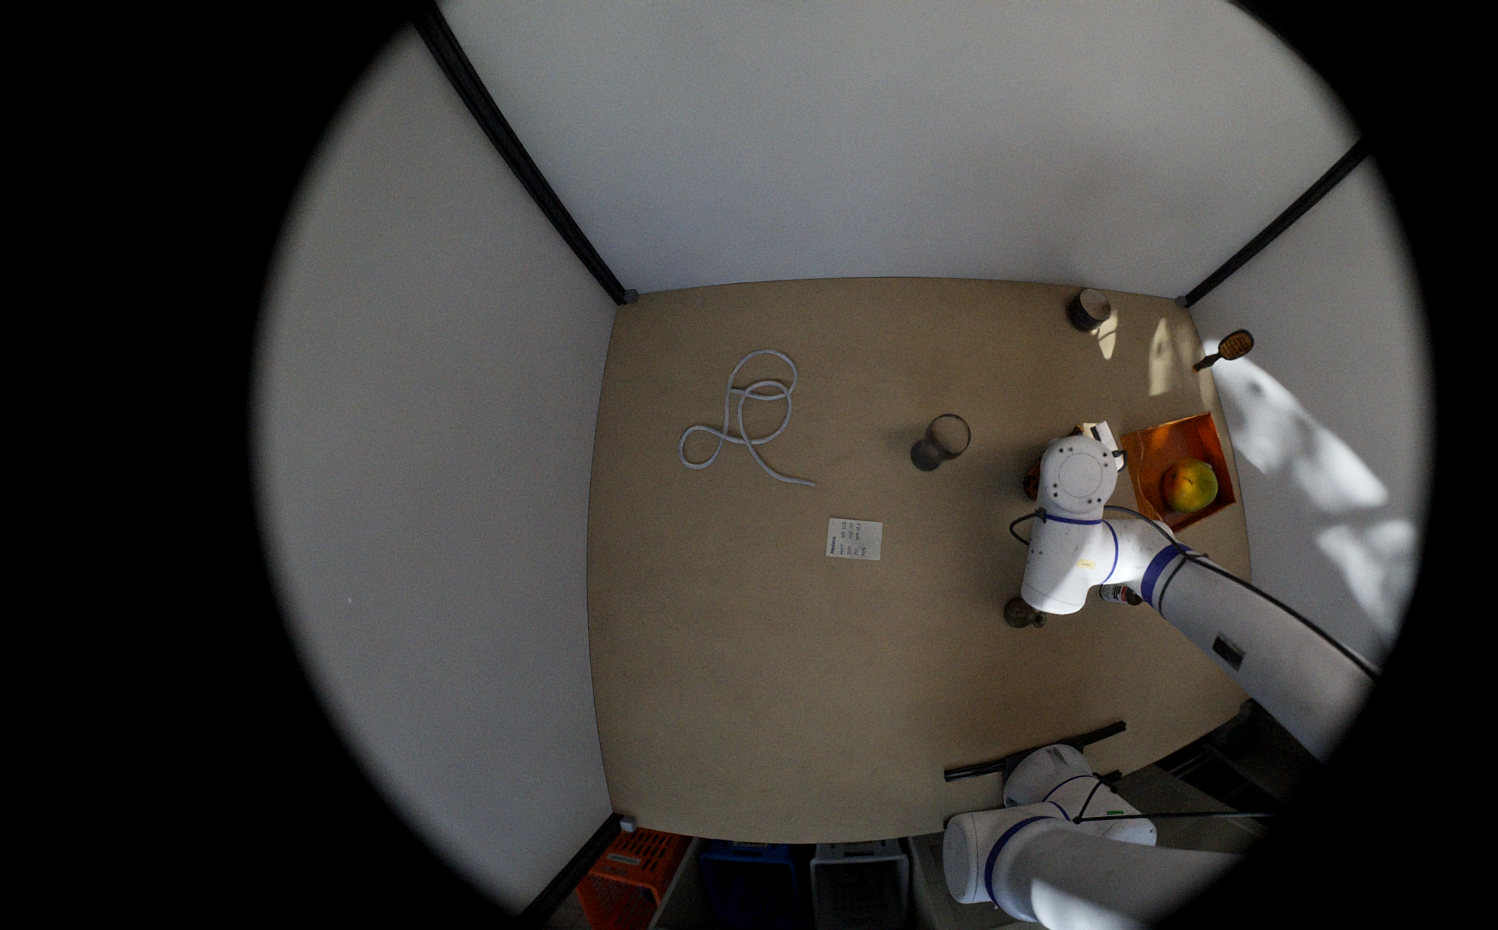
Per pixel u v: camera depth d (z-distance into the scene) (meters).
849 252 0.823
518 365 0.530
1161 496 0.759
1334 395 0.473
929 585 0.709
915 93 0.457
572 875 0.307
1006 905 0.237
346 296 0.205
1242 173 0.465
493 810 0.262
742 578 0.705
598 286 0.783
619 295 0.840
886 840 0.905
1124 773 0.560
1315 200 0.421
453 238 0.356
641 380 0.821
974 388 0.833
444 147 0.294
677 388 0.817
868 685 0.649
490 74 0.293
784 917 0.736
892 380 0.833
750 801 0.560
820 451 0.784
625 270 0.797
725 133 0.508
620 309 0.878
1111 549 0.448
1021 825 0.331
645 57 0.357
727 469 0.768
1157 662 0.645
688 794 0.556
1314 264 0.478
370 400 0.250
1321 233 0.436
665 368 0.831
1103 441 0.570
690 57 0.373
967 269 0.887
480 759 0.288
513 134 0.398
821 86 0.444
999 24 0.336
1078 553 0.445
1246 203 0.534
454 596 0.347
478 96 0.301
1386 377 0.332
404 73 0.182
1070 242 0.768
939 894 0.590
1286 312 0.589
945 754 0.602
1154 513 0.703
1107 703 0.622
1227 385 0.820
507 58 0.283
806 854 1.101
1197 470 0.669
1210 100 0.351
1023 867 0.257
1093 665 0.652
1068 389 0.840
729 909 0.751
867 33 0.365
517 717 0.392
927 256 0.841
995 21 0.332
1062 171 0.577
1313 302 0.503
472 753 0.280
